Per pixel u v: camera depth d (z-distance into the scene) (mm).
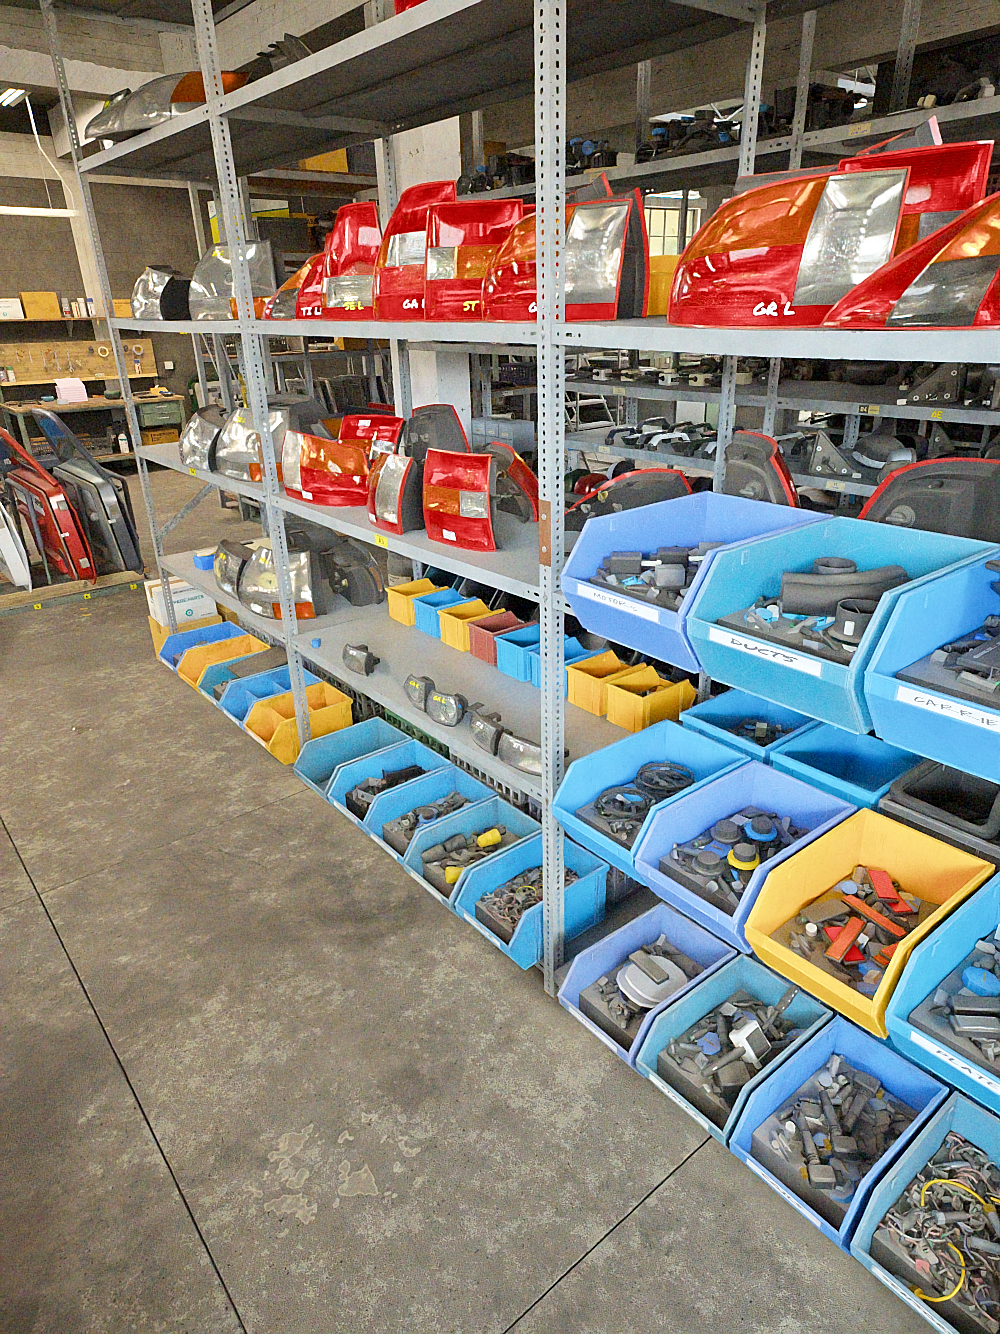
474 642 2998
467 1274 1755
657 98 7546
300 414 3635
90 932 2734
